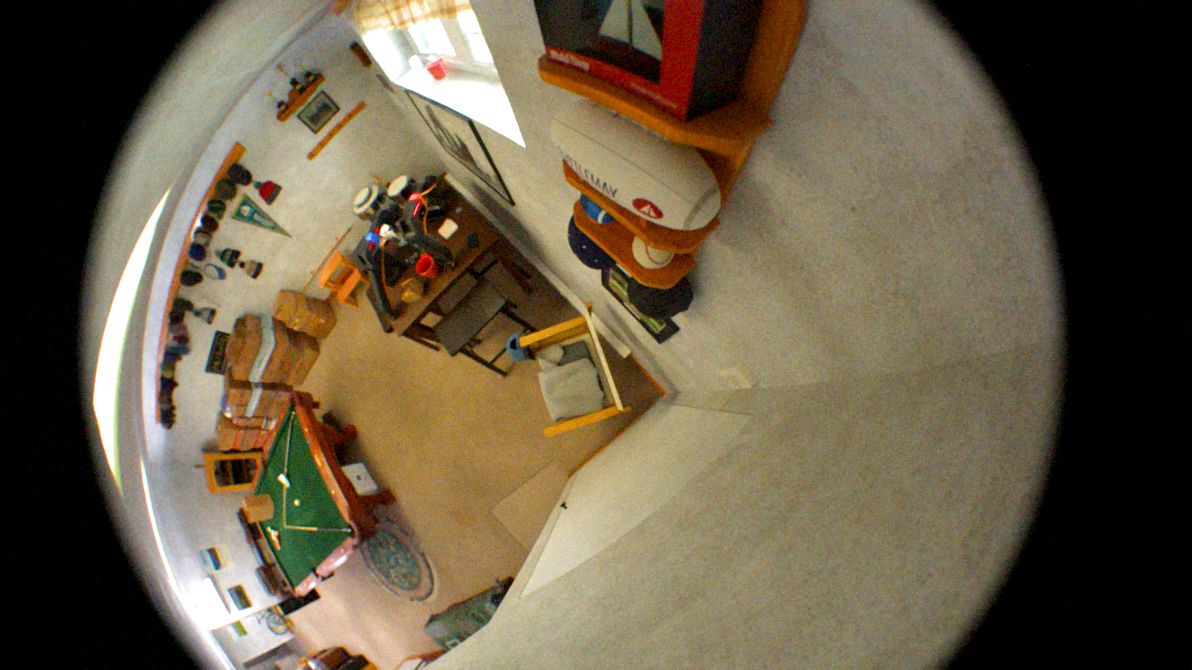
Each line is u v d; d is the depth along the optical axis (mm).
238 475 1967
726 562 247
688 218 267
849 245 195
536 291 2265
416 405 2231
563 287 2037
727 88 147
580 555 582
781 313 385
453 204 1509
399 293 1441
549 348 1687
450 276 1406
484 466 2058
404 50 908
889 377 216
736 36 94
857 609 65
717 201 255
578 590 420
